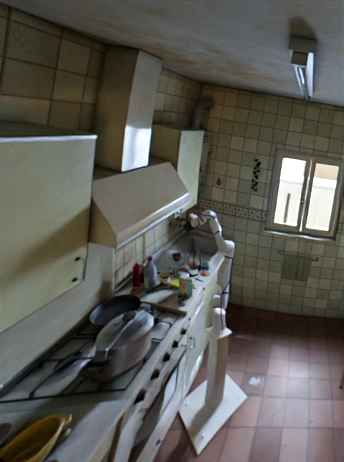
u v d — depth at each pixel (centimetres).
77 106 107.7
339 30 69.2
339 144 292.4
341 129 292.2
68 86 101.5
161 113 197.4
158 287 164.5
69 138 79.4
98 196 97.3
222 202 279.3
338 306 298.2
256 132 281.8
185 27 80.4
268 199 288.0
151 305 147.2
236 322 251.2
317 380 196.0
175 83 212.5
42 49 89.4
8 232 67.3
